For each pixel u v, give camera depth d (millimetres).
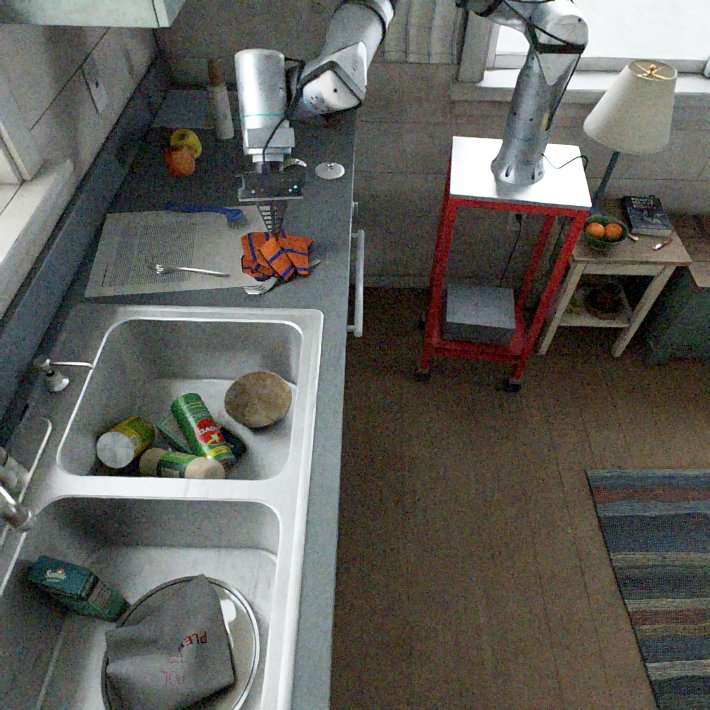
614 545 1776
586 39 1240
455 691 1518
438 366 2236
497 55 1818
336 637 1598
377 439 2017
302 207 1391
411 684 1527
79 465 1005
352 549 1761
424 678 1536
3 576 811
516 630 1618
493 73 1826
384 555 1750
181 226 1335
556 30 1218
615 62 1827
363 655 1570
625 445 2019
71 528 950
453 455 1980
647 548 1772
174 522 960
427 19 1573
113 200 1397
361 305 1479
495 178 1541
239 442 1139
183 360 1239
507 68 1852
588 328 2383
